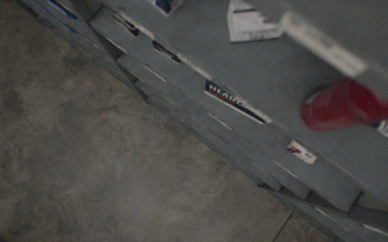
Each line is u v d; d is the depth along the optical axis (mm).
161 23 526
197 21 527
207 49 519
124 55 1142
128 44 834
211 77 520
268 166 1083
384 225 623
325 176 784
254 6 258
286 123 501
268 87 510
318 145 495
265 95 508
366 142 497
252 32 482
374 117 335
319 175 784
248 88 509
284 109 504
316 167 787
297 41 524
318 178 783
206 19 528
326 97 405
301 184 1075
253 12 477
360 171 490
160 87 1124
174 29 524
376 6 232
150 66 825
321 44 242
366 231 995
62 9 1099
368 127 501
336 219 999
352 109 350
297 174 784
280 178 1077
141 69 1134
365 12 231
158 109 1833
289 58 519
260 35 497
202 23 527
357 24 229
